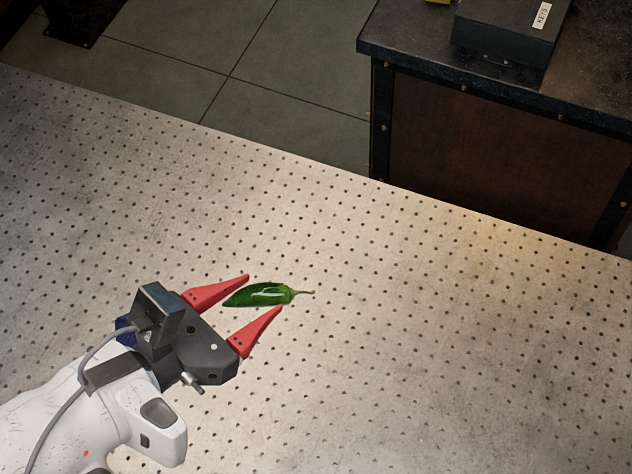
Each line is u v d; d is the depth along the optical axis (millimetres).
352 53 2546
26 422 613
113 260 1206
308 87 2483
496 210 1625
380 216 1225
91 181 1281
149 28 2640
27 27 2667
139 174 1284
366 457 1041
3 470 592
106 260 1207
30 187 1281
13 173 1296
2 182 1288
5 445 599
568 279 1158
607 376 1082
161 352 686
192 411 1083
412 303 1149
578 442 1039
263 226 1225
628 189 1377
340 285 1169
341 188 1254
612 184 1393
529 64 1263
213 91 2492
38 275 1199
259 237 1216
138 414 646
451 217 1219
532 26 1219
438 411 1068
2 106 1368
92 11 2680
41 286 1189
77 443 629
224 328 1142
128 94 2501
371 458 1041
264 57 2554
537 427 1052
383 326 1133
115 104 1360
